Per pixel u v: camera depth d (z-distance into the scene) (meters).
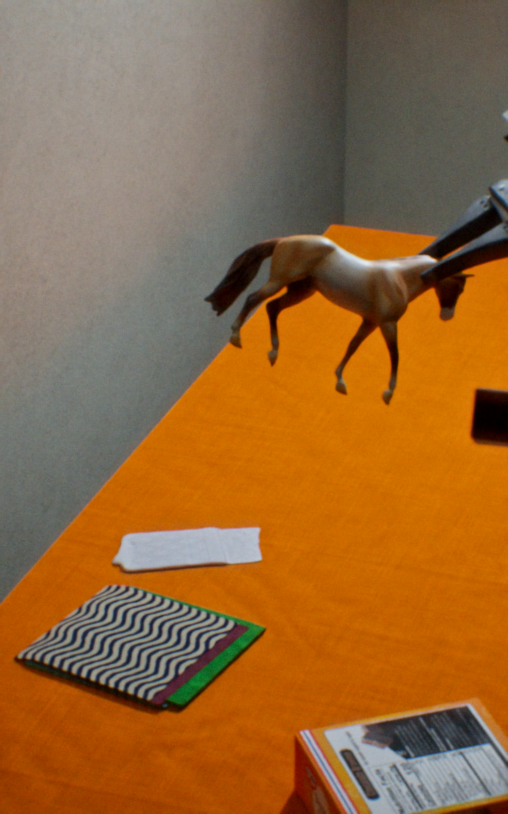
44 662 2.103
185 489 2.447
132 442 3.001
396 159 3.722
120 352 2.909
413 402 2.652
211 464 2.503
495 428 1.120
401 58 3.640
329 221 3.725
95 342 2.821
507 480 2.465
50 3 2.538
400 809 1.804
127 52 2.777
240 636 2.149
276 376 2.721
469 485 2.454
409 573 2.275
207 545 2.318
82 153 2.690
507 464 2.501
